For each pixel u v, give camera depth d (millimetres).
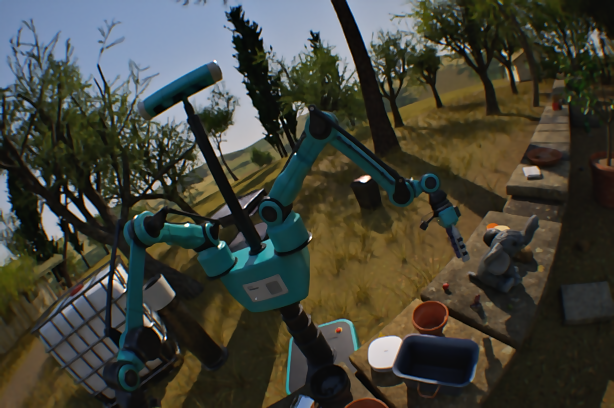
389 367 540
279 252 862
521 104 5280
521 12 6353
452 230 596
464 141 4114
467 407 332
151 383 1540
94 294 1350
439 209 615
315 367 1133
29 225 8649
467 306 615
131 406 250
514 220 814
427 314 629
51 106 1968
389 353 580
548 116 1665
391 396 476
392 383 513
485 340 470
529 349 698
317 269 2466
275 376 1399
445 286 726
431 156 4202
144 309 1824
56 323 1035
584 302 562
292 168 739
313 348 1068
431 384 397
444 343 447
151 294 1377
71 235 17869
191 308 2774
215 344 1724
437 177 611
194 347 1549
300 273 897
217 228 940
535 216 460
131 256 496
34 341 3353
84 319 1223
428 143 5179
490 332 490
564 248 1006
